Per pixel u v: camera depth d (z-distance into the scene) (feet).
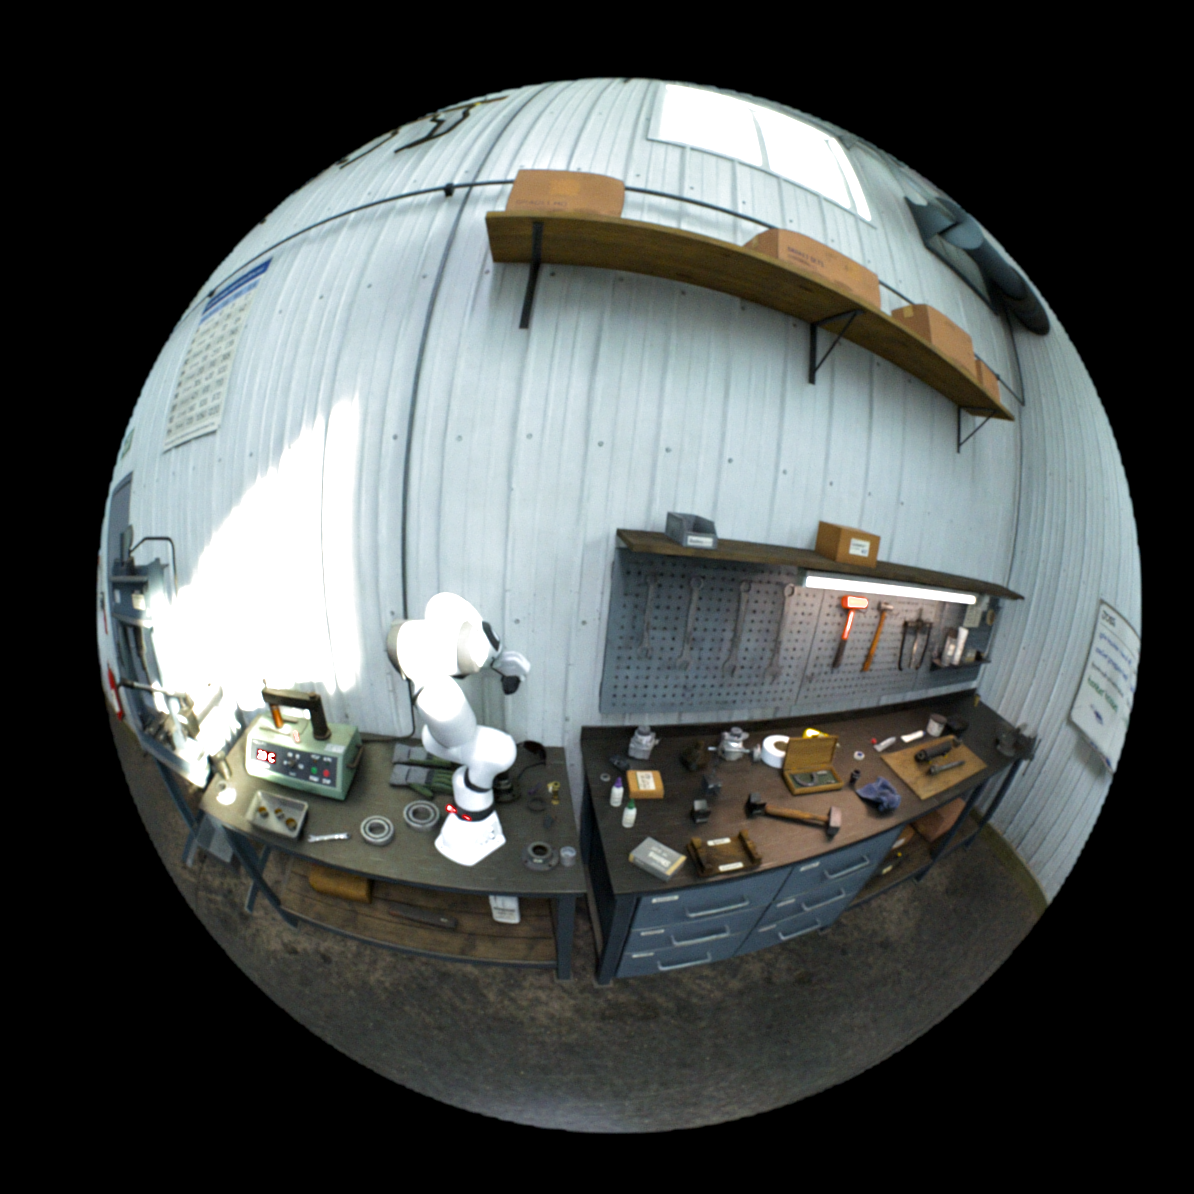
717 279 3.668
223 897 2.722
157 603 2.542
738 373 4.477
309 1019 1.381
